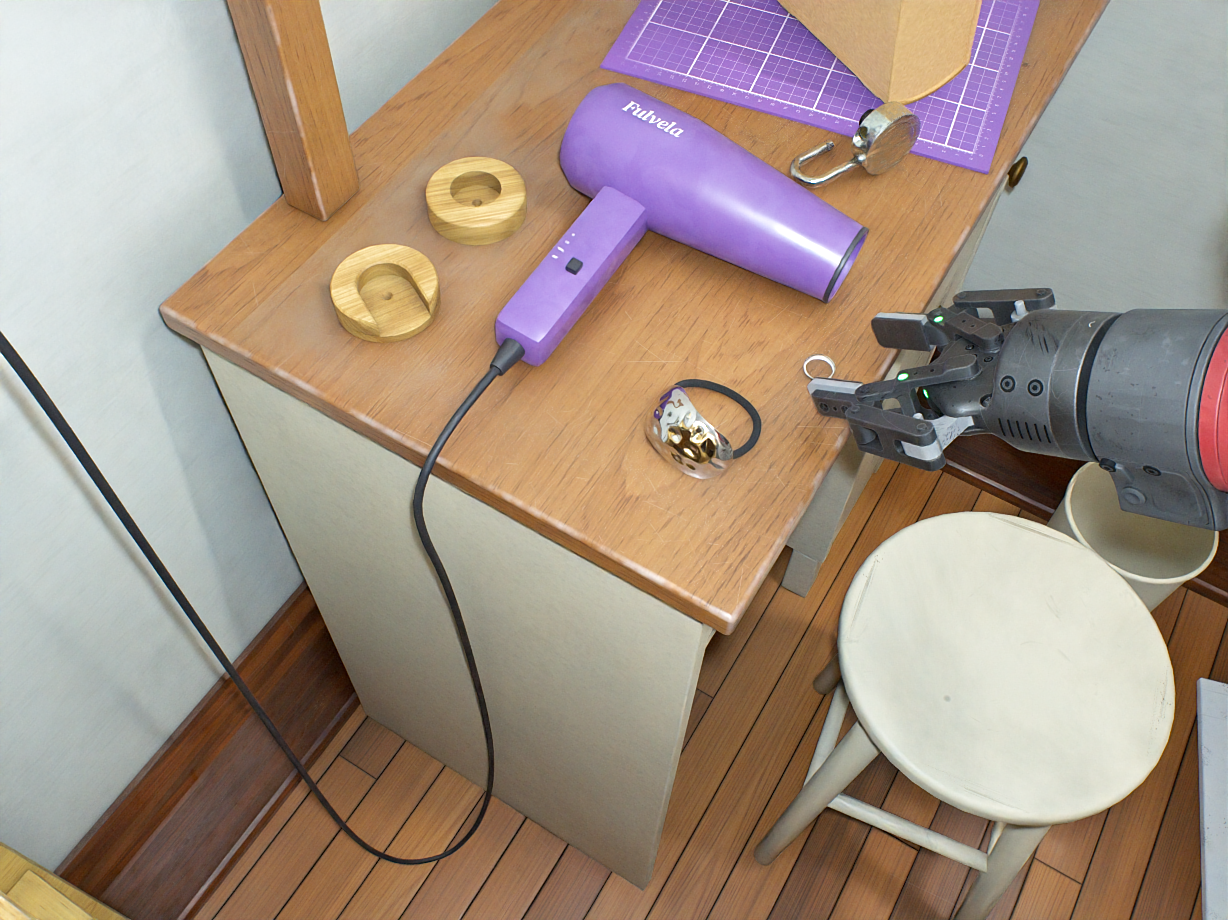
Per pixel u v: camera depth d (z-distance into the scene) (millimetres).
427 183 777
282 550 1060
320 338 698
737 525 631
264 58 651
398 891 1222
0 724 813
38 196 630
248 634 1077
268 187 800
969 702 896
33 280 654
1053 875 1248
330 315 709
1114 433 514
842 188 784
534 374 687
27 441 708
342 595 1006
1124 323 520
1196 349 485
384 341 696
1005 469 1485
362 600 983
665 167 695
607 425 667
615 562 622
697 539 626
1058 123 1103
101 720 925
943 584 954
